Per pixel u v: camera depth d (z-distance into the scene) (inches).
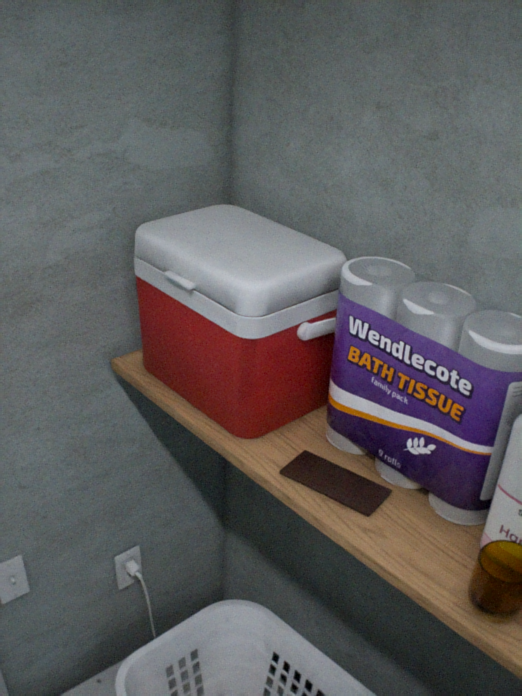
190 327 47.88
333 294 46.76
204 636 62.31
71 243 50.94
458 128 40.76
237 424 47.67
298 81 49.02
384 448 43.99
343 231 50.56
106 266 53.76
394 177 45.60
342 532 41.02
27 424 54.77
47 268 50.47
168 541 71.76
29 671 66.11
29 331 51.60
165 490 68.34
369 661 64.43
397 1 40.75
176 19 48.56
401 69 42.32
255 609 62.46
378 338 41.68
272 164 53.79
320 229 52.21
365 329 42.19
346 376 44.58
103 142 49.17
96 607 68.72
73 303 53.16
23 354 52.04
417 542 40.41
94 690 65.91
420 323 38.94
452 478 40.41
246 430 47.69
